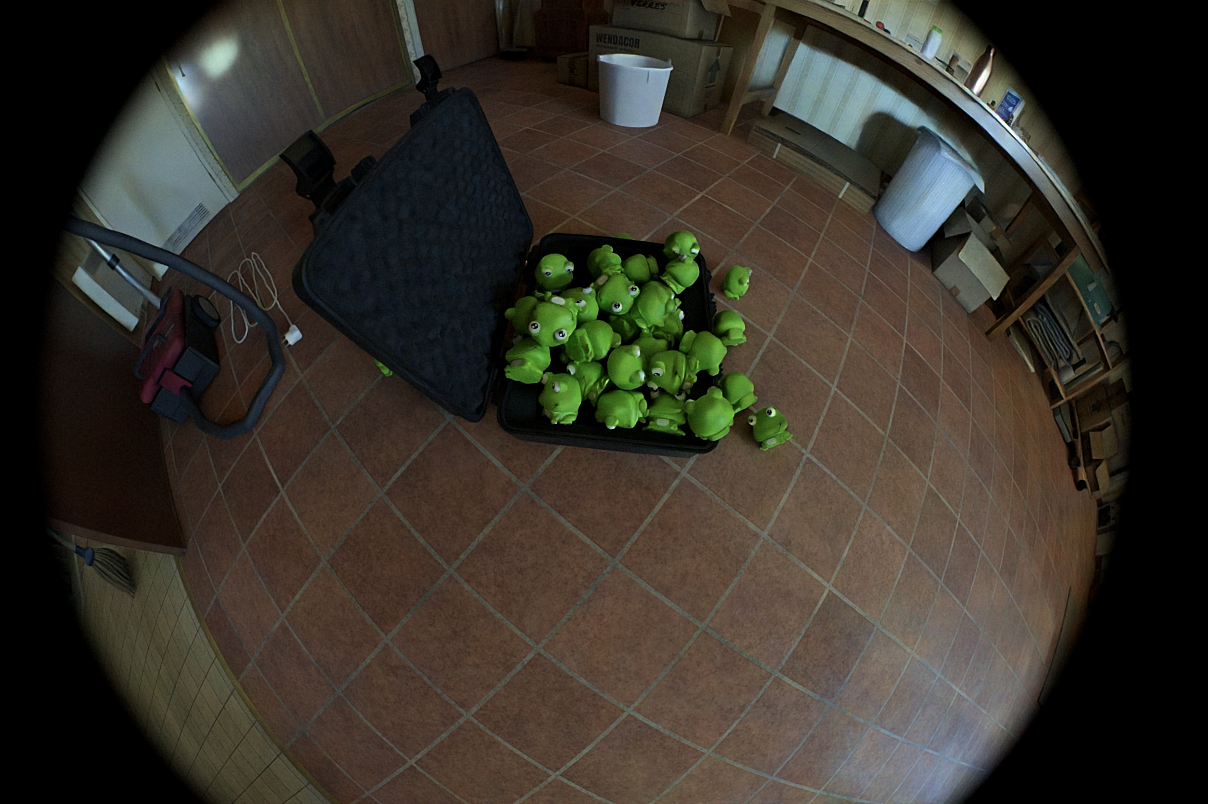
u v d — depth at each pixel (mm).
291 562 494
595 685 447
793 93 1138
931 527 523
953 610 428
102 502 212
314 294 221
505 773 366
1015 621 342
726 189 931
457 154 391
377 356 333
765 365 674
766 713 406
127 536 258
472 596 502
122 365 443
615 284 534
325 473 570
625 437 528
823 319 733
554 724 415
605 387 548
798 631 469
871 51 592
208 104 545
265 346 688
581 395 559
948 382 681
